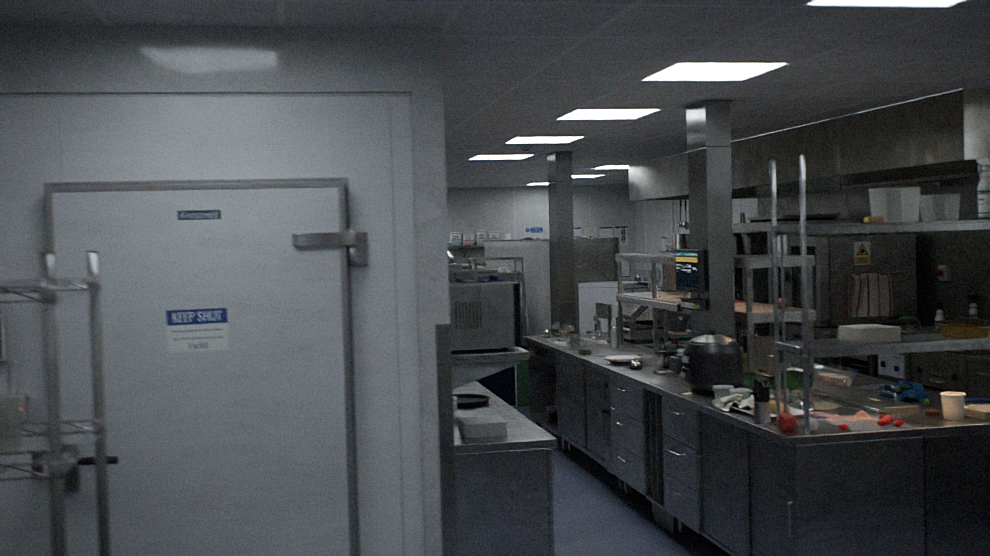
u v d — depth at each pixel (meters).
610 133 8.504
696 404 5.861
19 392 3.839
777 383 5.138
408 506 4.108
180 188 3.850
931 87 6.226
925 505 4.956
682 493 6.188
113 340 3.820
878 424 5.003
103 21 3.778
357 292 4.053
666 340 9.087
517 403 11.665
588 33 4.266
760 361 7.037
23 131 3.822
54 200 3.773
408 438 4.102
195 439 3.879
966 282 8.907
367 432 4.072
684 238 8.490
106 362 3.817
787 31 4.341
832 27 4.282
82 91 3.847
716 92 6.179
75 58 3.840
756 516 5.322
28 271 3.836
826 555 4.857
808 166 8.203
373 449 4.077
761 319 6.487
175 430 3.866
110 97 3.875
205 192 3.867
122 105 3.883
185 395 3.870
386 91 4.047
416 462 4.110
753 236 7.051
